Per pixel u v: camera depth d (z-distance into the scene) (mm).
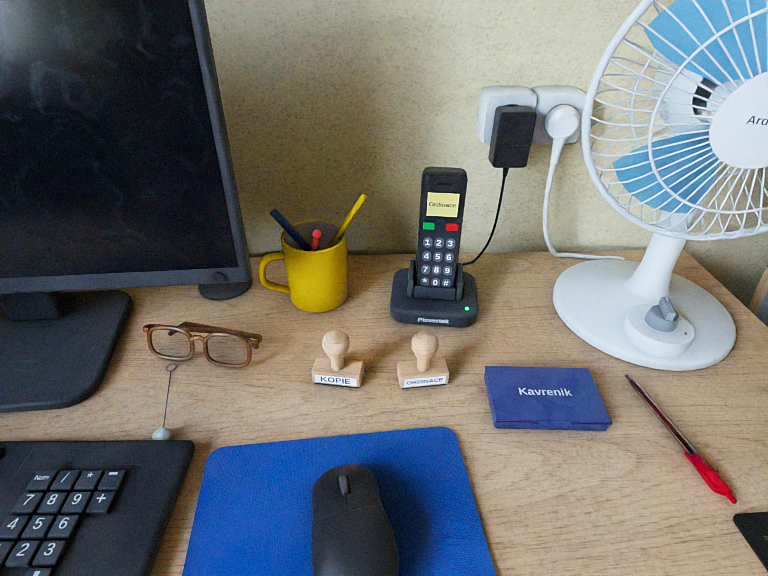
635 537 372
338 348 459
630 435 449
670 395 490
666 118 471
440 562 352
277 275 659
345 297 606
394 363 523
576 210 718
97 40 351
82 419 458
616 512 388
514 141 569
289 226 565
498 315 592
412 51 574
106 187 411
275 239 722
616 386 499
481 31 565
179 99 379
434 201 511
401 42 568
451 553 357
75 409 468
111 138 389
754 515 385
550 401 461
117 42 353
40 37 347
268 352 535
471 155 657
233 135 625
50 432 446
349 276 658
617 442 443
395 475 409
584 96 576
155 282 466
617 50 585
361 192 683
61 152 391
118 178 407
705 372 517
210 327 533
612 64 594
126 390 488
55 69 359
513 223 726
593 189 698
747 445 442
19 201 410
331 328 569
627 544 368
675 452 435
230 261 461
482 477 412
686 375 513
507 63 588
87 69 361
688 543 369
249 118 612
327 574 318
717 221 742
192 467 418
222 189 422
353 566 318
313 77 586
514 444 440
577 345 549
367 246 738
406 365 493
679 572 352
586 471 418
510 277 660
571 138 607
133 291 625
